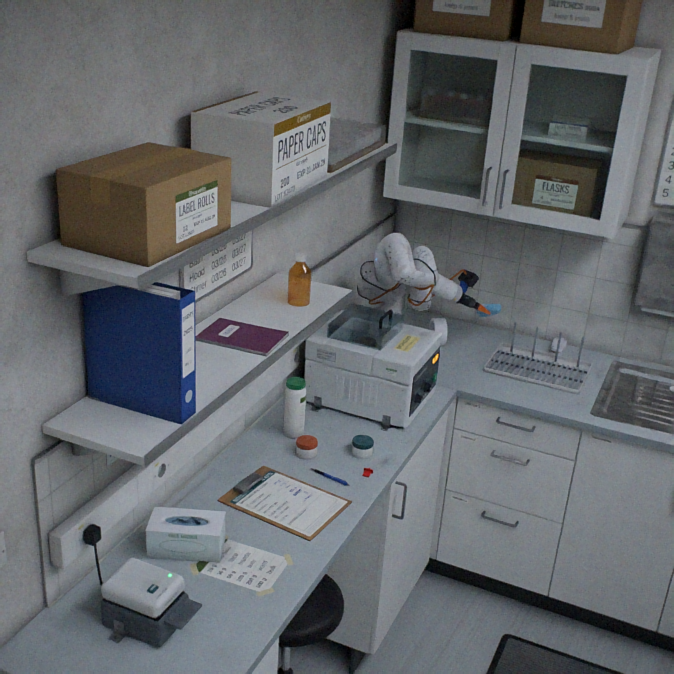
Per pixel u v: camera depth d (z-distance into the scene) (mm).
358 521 2563
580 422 3152
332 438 2954
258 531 2493
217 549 2348
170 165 1883
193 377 2045
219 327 2503
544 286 3669
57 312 1976
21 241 1823
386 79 3408
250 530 2495
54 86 1807
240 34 2397
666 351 3558
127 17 1963
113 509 2273
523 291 3714
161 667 2033
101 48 1909
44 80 1778
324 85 2932
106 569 2317
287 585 2302
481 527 3511
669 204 3354
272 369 2952
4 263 1793
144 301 1954
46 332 1957
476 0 3108
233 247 2612
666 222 3265
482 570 3584
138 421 2046
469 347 3639
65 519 2163
